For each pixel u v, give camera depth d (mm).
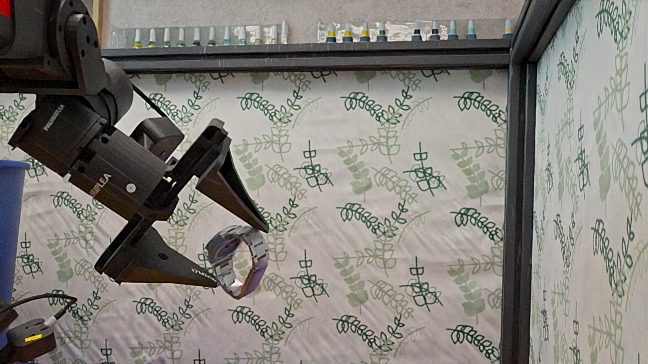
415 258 928
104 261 491
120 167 434
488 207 904
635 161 381
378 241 942
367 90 956
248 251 993
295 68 958
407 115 939
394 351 930
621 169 413
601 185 467
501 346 878
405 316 928
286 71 985
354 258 950
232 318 995
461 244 912
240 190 477
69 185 1080
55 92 409
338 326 952
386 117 947
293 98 985
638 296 367
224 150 449
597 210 478
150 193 442
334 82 970
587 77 528
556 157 676
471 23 1535
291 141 983
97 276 1059
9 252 844
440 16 1585
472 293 905
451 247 915
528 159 856
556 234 661
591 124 508
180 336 1017
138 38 1737
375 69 943
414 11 1600
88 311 1061
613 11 445
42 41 373
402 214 935
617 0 435
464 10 1572
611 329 425
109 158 431
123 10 1786
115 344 1046
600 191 470
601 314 454
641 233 365
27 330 707
